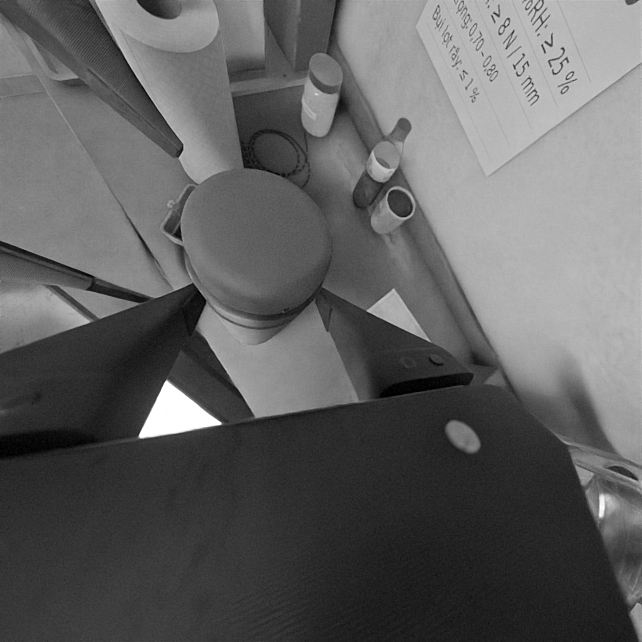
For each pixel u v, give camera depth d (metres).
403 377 0.056
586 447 0.469
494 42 0.304
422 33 0.364
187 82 0.260
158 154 0.421
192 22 0.240
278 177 0.081
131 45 0.228
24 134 1.026
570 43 0.256
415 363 0.061
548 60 0.274
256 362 0.446
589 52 0.248
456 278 0.554
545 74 0.281
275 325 0.114
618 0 0.221
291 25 0.440
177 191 0.426
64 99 0.383
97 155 0.391
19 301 0.428
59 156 1.060
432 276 0.603
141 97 0.078
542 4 0.258
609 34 0.234
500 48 0.302
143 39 0.223
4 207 0.985
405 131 0.352
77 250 1.052
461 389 0.050
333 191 0.532
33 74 1.001
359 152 0.564
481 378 0.479
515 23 0.281
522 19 0.275
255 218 0.073
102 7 0.214
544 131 0.307
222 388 0.975
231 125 0.349
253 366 0.444
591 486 0.367
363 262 0.542
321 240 0.083
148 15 0.227
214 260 0.067
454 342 0.611
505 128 0.339
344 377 0.502
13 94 1.023
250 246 0.071
